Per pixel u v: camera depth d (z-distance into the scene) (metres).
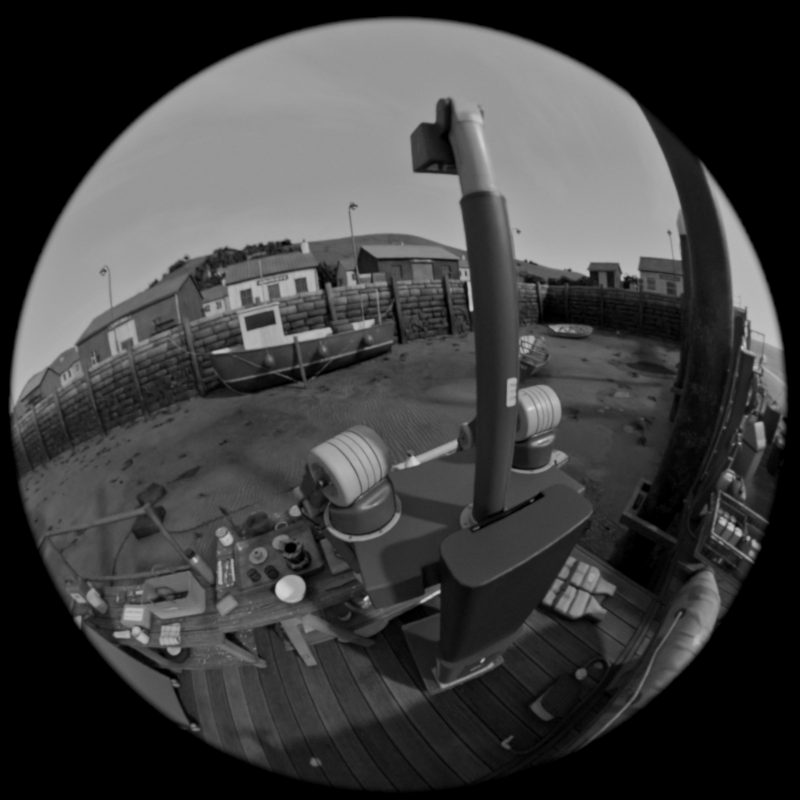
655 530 1.201
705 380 0.820
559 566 0.294
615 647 0.575
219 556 0.867
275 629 1.091
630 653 0.471
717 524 0.514
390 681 0.801
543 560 0.249
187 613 0.684
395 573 0.306
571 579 1.118
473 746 0.328
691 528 0.945
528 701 0.514
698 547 0.585
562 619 0.935
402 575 0.301
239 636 0.894
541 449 0.446
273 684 0.697
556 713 0.327
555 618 0.961
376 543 0.362
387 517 0.393
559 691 0.460
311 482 0.477
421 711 0.601
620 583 0.964
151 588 0.677
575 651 0.695
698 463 0.943
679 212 1.802
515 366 0.253
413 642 0.891
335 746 0.362
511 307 0.228
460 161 0.182
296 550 0.844
